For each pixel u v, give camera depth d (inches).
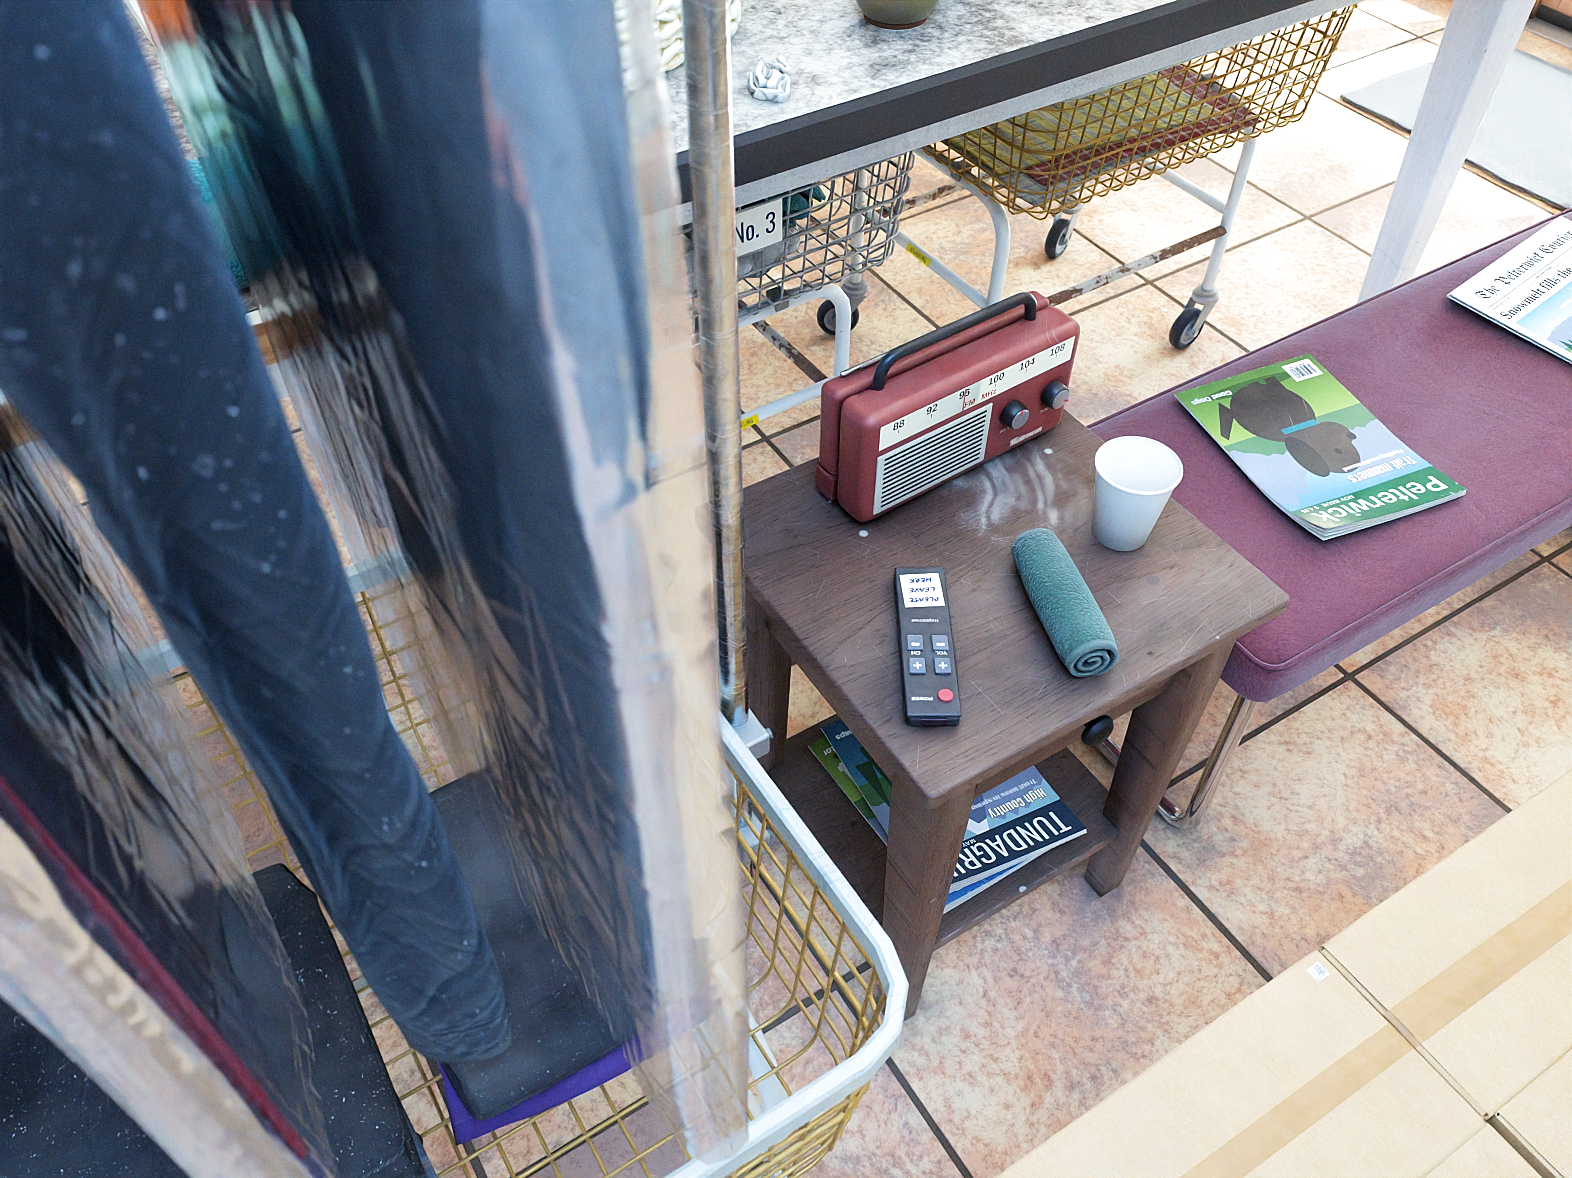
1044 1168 34.75
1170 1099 36.03
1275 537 55.15
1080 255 100.30
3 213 8.81
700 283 26.14
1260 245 101.27
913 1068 56.40
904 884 48.07
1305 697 70.53
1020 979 59.25
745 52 45.59
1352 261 99.74
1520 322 64.66
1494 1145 35.34
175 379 10.75
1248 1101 35.99
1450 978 38.42
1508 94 117.85
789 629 44.97
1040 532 45.82
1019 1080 56.06
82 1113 34.56
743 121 42.16
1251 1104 35.94
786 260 61.80
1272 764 67.48
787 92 42.85
